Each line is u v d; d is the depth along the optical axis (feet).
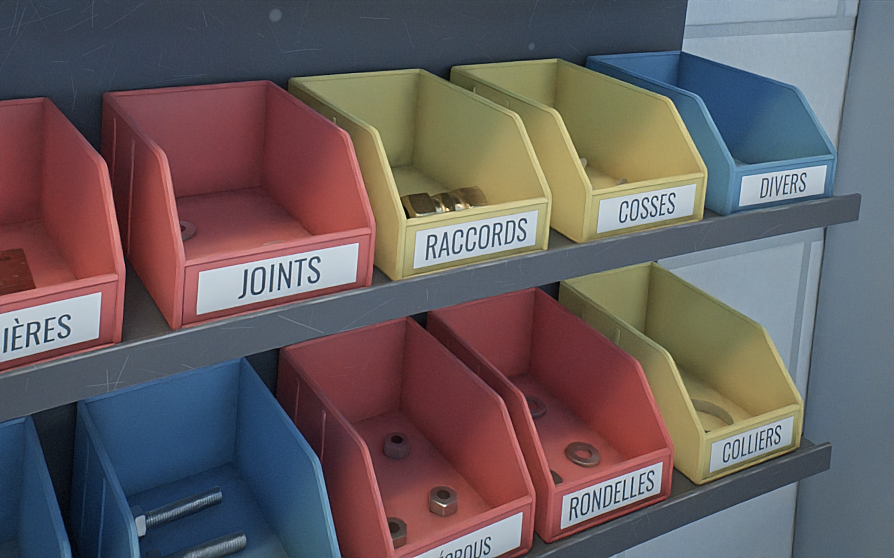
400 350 2.425
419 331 2.362
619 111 2.344
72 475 2.038
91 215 1.591
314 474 1.873
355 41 2.241
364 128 1.831
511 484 2.083
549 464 2.302
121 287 1.474
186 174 2.034
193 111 2.015
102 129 1.927
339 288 1.680
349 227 1.761
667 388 2.366
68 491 2.083
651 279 2.856
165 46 2.004
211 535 2.016
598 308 2.554
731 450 2.345
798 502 3.567
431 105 2.254
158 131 1.985
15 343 1.408
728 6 2.969
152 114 1.972
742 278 3.237
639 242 2.009
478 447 2.177
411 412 2.406
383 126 2.272
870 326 3.297
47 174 1.839
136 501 2.097
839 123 3.366
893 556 3.293
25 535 1.918
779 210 2.231
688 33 2.909
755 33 3.066
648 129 2.268
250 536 2.018
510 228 1.865
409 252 1.749
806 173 2.317
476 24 2.417
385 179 1.771
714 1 2.933
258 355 2.261
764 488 2.371
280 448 2.006
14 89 1.869
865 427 3.336
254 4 2.090
